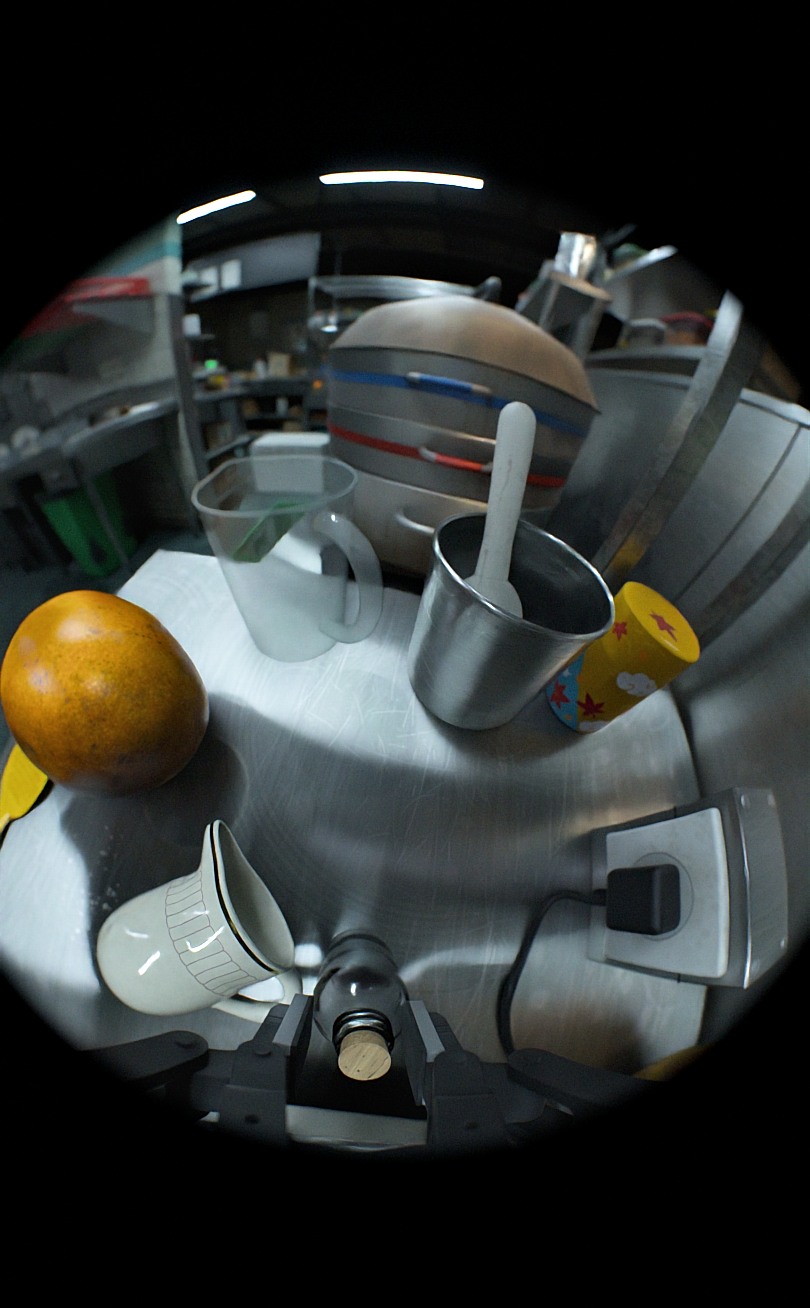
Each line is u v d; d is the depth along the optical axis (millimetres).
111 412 816
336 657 240
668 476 119
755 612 170
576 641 119
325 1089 60
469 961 121
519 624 118
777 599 142
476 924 136
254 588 276
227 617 250
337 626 260
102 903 99
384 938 128
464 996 107
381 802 178
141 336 628
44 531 1072
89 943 79
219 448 1471
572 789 195
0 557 1099
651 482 133
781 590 136
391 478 353
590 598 167
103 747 93
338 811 170
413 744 204
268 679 219
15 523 1012
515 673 146
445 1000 105
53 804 122
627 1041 68
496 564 188
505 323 190
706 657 235
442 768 196
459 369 220
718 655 218
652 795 195
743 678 180
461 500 349
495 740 214
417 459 319
